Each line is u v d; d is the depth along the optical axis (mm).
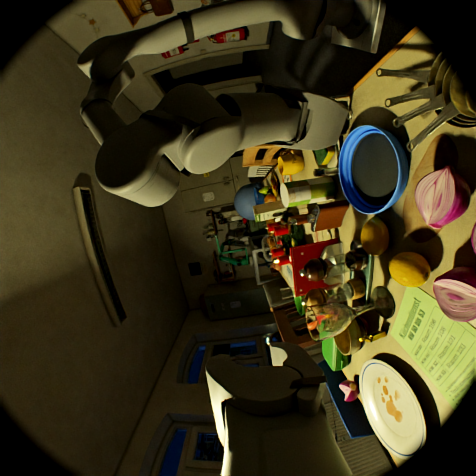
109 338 1464
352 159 334
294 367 100
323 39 861
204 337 3015
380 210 256
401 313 246
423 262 177
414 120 157
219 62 3349
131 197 141
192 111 119
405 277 195
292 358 115
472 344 95
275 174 1080
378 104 211
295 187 450
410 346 213
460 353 110
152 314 2395
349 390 374
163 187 156
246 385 90
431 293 180
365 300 367
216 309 3272
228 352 2654
